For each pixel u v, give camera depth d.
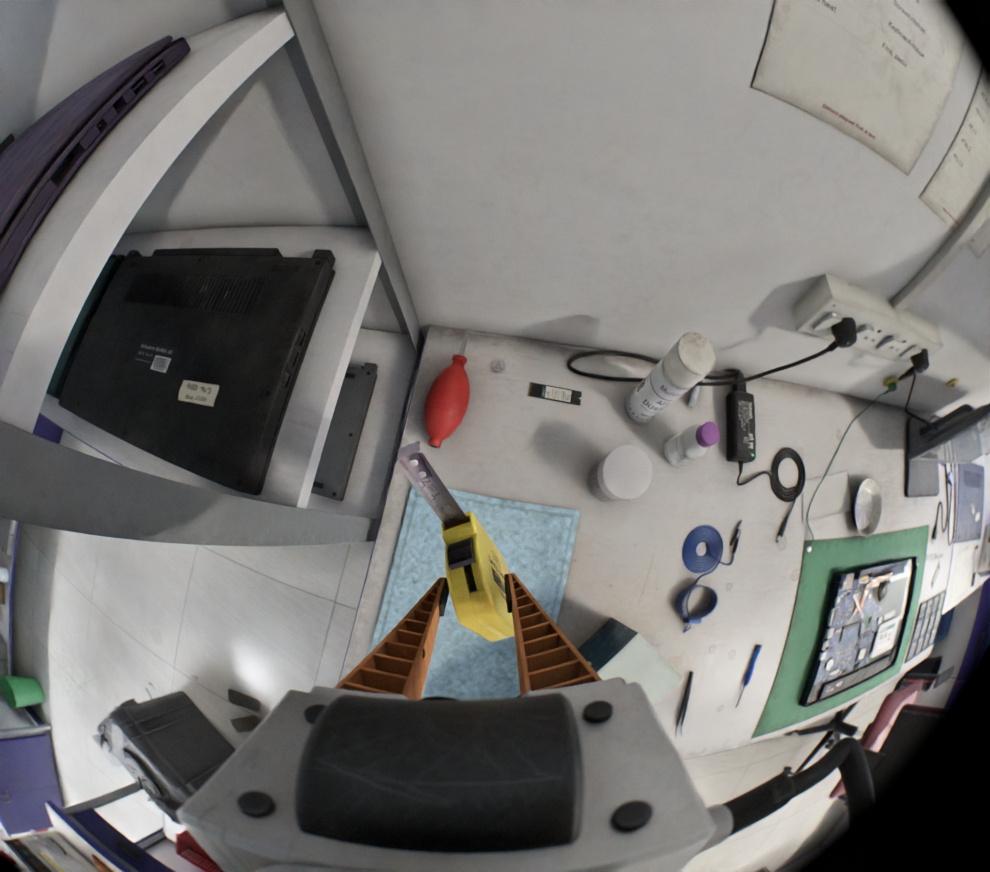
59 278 0.107
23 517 0.091
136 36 0.217
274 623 1.140
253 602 1.181
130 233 0.561
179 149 0.150
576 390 0.554
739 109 0.182
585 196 0.325
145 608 1.204
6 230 0.108
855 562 0.305
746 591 0.370
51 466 0.107
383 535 0.518
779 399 0.472
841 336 0.266
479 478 0.529
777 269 0.300
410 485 0.541
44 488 0.103
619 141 0.258
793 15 0.090
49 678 1.030
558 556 0.461
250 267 0.413
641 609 0.407
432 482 0.179
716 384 0.472
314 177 0.386
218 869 0.415
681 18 0.144
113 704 0.989
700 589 0.396
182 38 0.171
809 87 0.127
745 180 0.234
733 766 0.516
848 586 0.285
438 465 0.547
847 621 0.254
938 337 0.179
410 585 0.479
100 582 1.271
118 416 0.367
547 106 0.252
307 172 0.380
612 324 0.504
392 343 0.683
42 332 0.103
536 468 0.520
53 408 0.434
